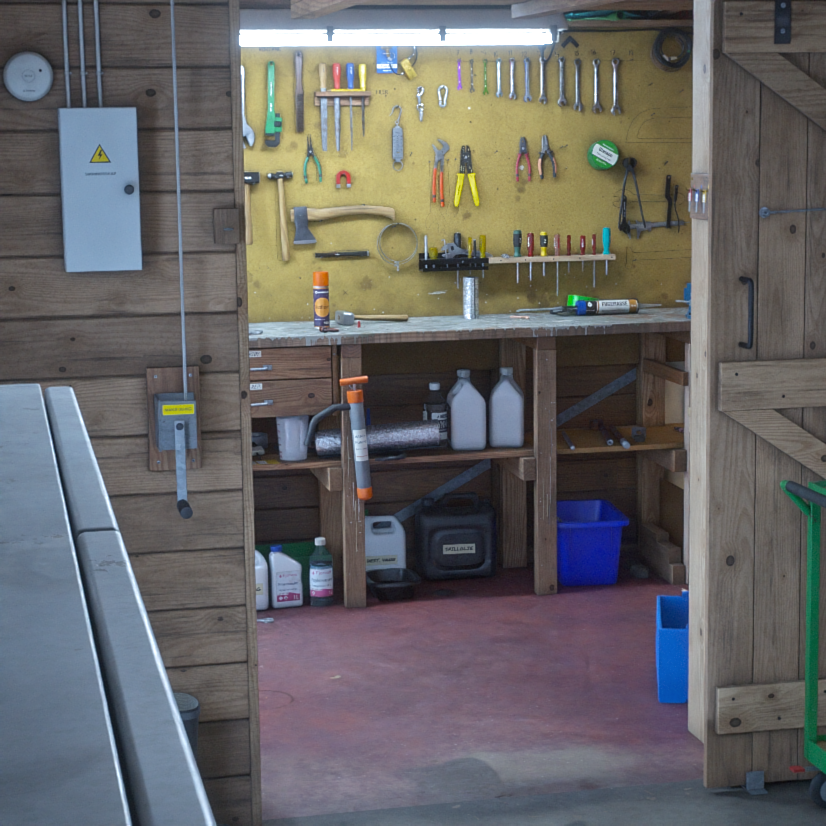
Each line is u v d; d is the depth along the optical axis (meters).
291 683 5.873
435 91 7.057
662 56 7.227
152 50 4.332
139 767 0.439
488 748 5.241
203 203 4.408
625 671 5.951
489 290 7.213
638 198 7.236
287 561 6.761
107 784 0.422
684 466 6.982
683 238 7.351
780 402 4.732
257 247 6.997
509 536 7.325
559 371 7.436
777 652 4.853
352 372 6.646
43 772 0.430
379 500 7.353
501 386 6.922
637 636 6.350
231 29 4.359
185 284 4.426
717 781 4.869
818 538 4.666
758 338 4.718
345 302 7.099
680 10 7.104
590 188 7.241
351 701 5.682
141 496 4.478
